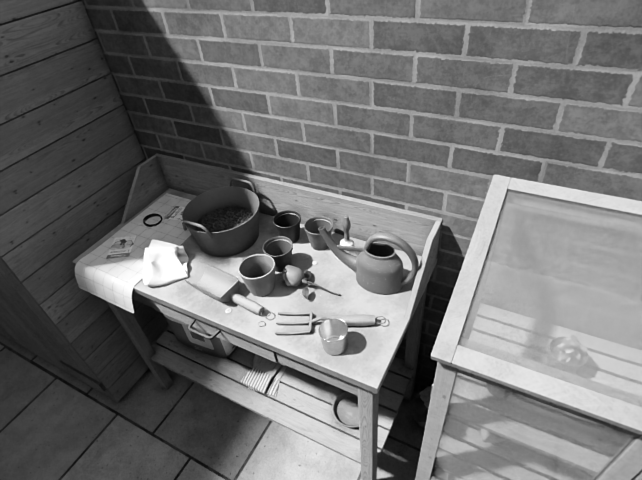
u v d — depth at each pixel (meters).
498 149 1.061
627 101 0.868
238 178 1.554
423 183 1.231
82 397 2.082
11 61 1.264
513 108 0.983
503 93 0.972
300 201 1.476
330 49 1.105
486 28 0.906
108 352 1.890
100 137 1.587
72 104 1.461
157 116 1.599
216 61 1.305
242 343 1.298
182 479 1.753
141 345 1.834
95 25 1.451
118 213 1.748
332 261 1.390
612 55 0.831
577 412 0.748
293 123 1.317
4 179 1.331
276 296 1.297
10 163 1.335
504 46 0.911
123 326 1.760
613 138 0.923
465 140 1.088
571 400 0.718
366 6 0.994
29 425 1.994
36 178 1.418
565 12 0.824
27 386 2.156
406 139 1.167
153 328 2.108
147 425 1.944
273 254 1.400
